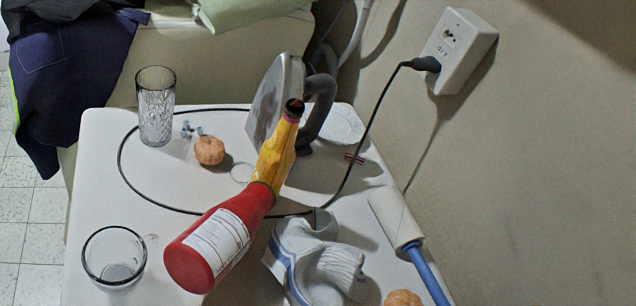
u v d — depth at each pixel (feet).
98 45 2.680
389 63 2.065
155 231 1.964
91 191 2.187
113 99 3.172
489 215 1.344
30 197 5.576
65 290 1.793
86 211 2.096
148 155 2.330
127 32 2.584
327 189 2.007
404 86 1.934
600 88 0.879
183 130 2.389
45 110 2.838
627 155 0.807
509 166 1.244
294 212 1.936
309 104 2.508
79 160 2.368
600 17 0.858
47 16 2.364
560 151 1.025
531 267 1.128
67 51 2.691
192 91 3.013
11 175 5.902
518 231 1.195
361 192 1.960
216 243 1.412
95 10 2.619
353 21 2.445
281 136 1.577
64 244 4.982
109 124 2.550
